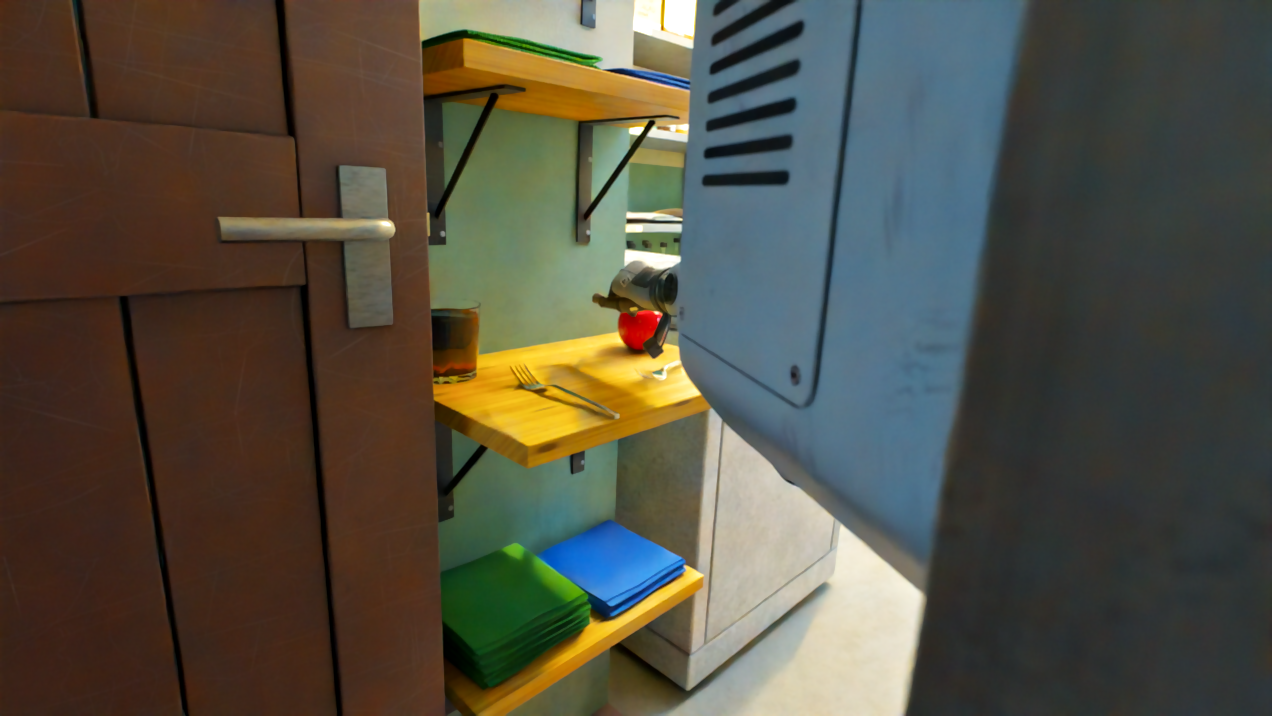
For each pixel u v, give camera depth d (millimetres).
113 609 492
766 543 1448
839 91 127
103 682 497
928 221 106
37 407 437
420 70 562
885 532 125
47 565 458
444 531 953
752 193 165
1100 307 51
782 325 152
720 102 184
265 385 534
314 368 553
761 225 161
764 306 160
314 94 508
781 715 1321
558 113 897
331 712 638
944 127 102
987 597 63
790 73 145
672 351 1005
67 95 416
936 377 106
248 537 549
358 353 575
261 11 479
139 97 441
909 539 116
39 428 440
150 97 445
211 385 507
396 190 569
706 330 198
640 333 966
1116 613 51
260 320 521
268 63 489
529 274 971
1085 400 53
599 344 1031
